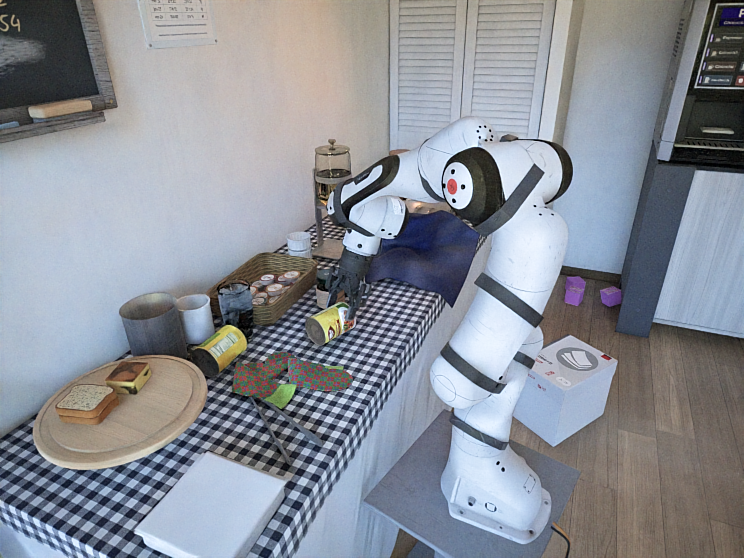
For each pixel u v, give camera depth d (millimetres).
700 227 2225
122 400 947
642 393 2148
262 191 1621
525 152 734
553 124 2135
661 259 2325
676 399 2110
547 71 2061
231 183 1475
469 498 986
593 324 2632
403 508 1017
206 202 1392
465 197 716
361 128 2209
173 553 740
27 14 881
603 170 2797
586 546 1536
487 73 2194
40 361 1026
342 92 1995
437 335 1519
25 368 1000
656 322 2637
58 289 1035
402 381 1256
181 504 789
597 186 2845
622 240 2915
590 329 2591
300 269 1524
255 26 1452
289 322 1320
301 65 1700
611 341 2493
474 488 972
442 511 1009
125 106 1105
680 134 2125
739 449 1864
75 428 883
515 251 731
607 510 1646
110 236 1127
